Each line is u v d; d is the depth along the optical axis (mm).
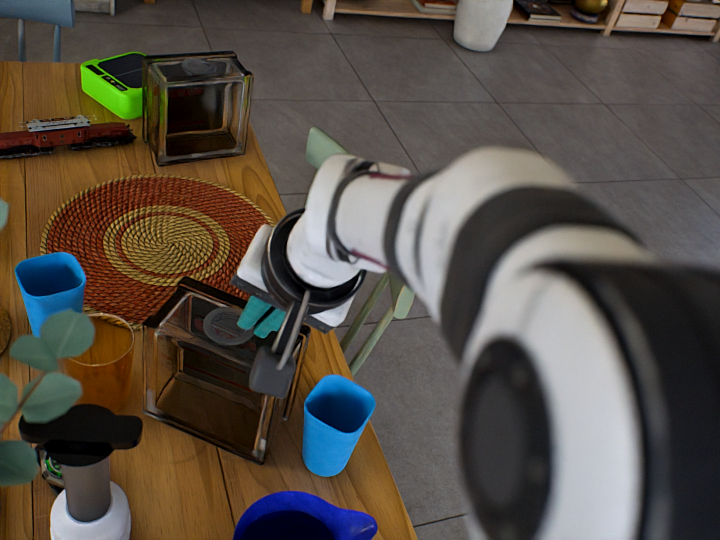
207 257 969
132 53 1251
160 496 711
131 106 1163
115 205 1009
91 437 510
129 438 513
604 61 3817
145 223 993
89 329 338
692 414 105
